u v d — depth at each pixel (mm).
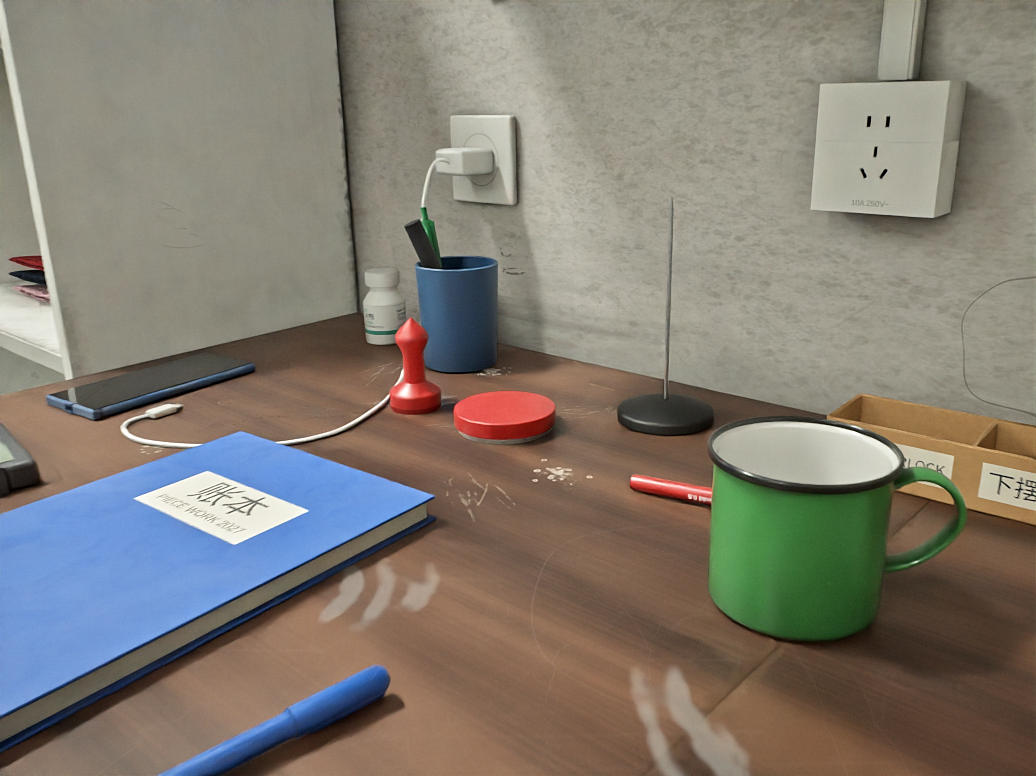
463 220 935
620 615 434
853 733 351
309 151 993
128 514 515
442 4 881
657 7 727
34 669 375
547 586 461
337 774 336
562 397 747
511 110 855
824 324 699
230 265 948
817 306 699
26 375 1274
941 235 625
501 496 565
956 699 369
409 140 959
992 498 522
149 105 852
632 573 471
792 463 465
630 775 332
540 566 480
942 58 597
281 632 426
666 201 766
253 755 337
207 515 511
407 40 925
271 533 488
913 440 544
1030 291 596
